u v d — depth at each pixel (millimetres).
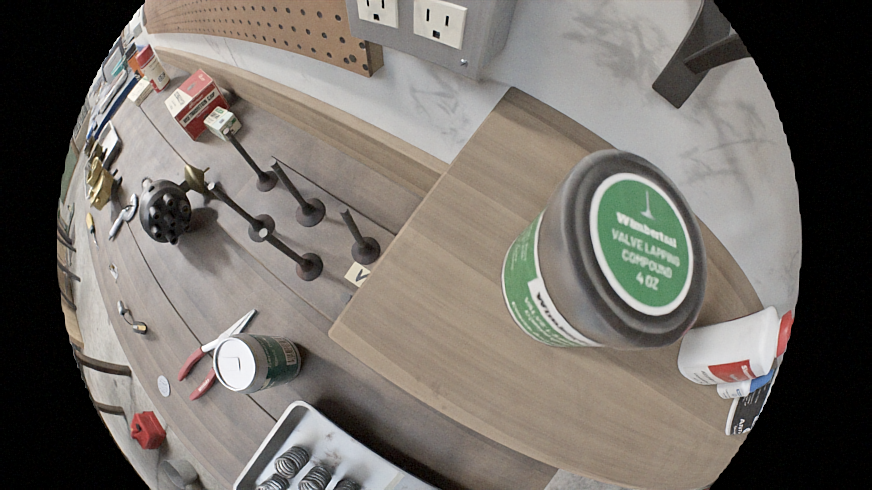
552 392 129
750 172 102
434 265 149
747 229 132
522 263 113
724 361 89
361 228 369
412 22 142
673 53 97
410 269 148
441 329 138
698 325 141
